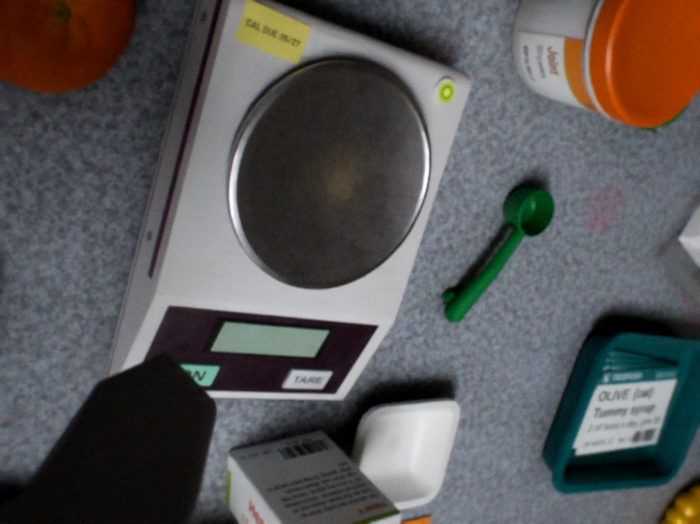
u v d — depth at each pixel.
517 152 0.484
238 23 0.316
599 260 0.564
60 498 0.111
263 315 0.372
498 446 0.573
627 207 0.561
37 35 0.272
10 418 0.366
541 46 0.430
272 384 0.409
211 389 0.391
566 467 0.615
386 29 0.405
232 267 0.352
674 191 0.585
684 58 0.422
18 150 0.329
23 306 0.352
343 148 0.351
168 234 0.333
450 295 0.485
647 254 0.593
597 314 0.584
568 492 0.593
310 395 0.430
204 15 0.330
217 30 0.318
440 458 0.510
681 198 0.592
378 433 0.498
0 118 0.321
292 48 0.332
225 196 0.339
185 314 0.350
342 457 0.447
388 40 0.408
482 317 0.518
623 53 0.395
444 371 0.515
